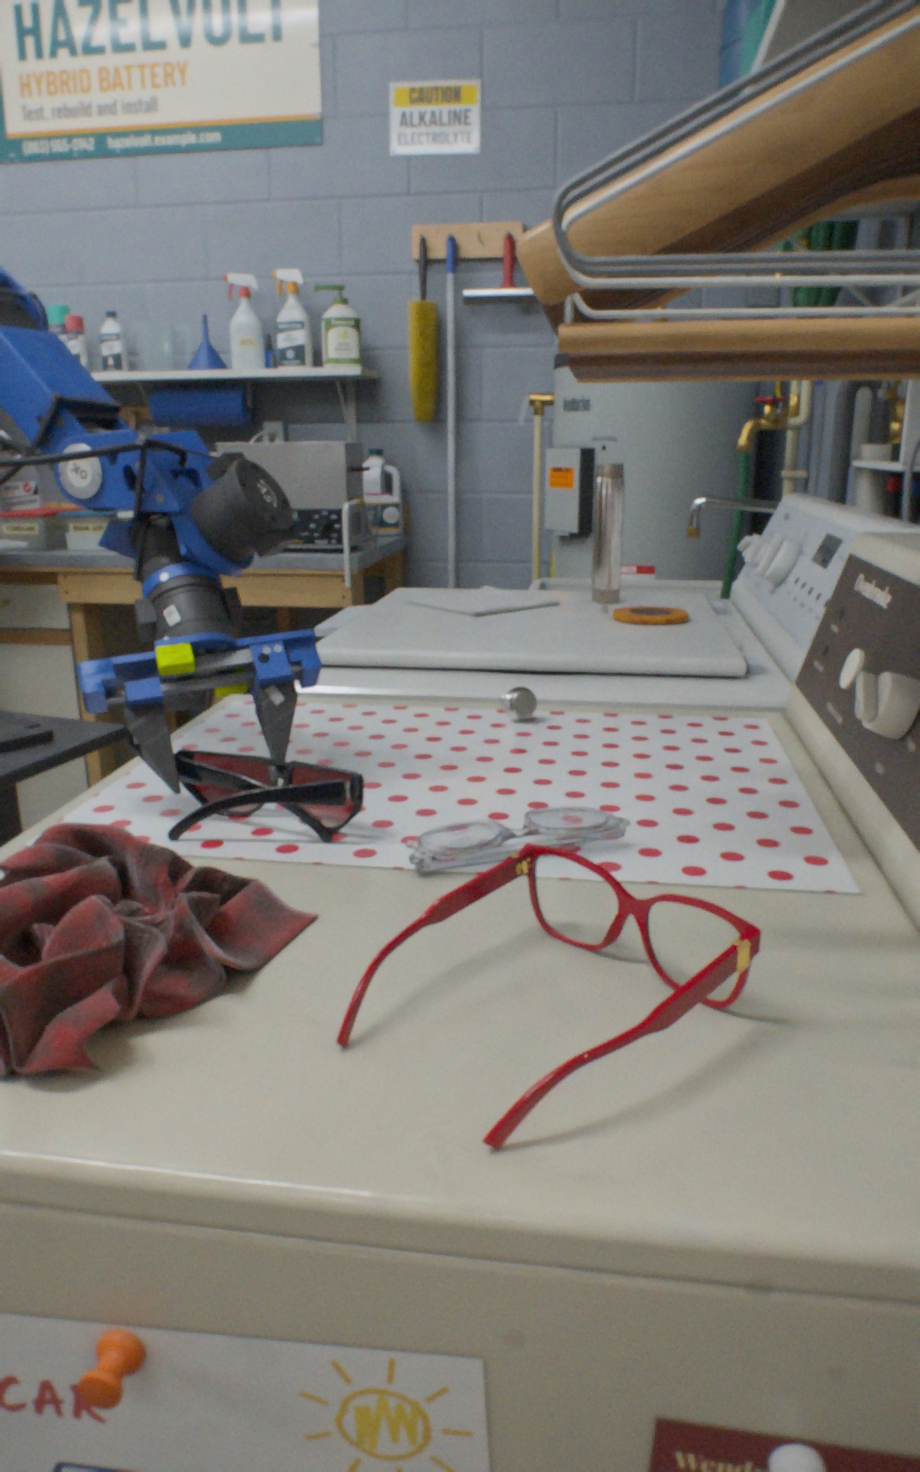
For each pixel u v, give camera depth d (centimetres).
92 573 252.7
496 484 294.4
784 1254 32.0
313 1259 34.8
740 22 210.5
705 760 80.2
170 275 291.2
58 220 291.4
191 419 285.5
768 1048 42.2
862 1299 32.1
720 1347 33.3
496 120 267.4
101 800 71.6
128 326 297.1
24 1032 40.2
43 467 313.1
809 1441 33.8
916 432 114.8
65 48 277.3
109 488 68.1
